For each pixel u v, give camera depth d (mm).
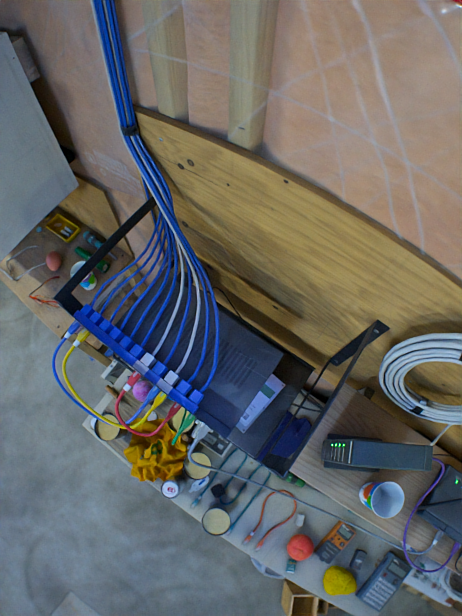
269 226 509
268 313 794
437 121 236
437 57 191
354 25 207
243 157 414
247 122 380
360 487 653
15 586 1356
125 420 1030
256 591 1413
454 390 517
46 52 466
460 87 196
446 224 310
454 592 921
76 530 1516
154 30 320
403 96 239
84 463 1658
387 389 571
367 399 727
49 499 1572
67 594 1369
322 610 1282
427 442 685
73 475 1630
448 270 353
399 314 468
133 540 1511
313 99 300
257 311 828
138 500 1594
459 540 563
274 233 516
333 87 275
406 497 639
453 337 371
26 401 1776
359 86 258
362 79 250
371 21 195
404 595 1360
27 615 1292
